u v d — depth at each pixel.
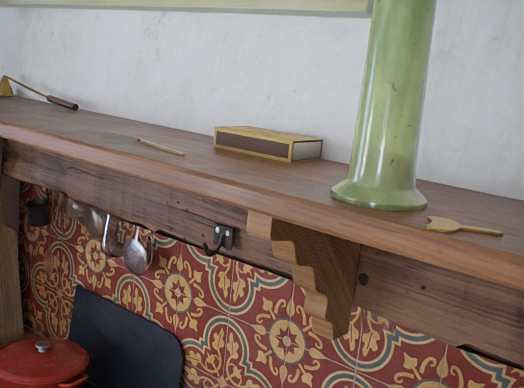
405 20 0.452
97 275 2.007
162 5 0.854
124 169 0.605
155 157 0.596
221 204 0.793
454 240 0.399
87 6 0.981
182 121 0.861
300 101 0.740
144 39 0.921
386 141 0.468
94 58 0.995
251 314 1.589
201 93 0.842
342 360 1.422
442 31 0.634
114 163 0.614
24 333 2.269
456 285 0.597
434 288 0.613
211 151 0.675
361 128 0.480
